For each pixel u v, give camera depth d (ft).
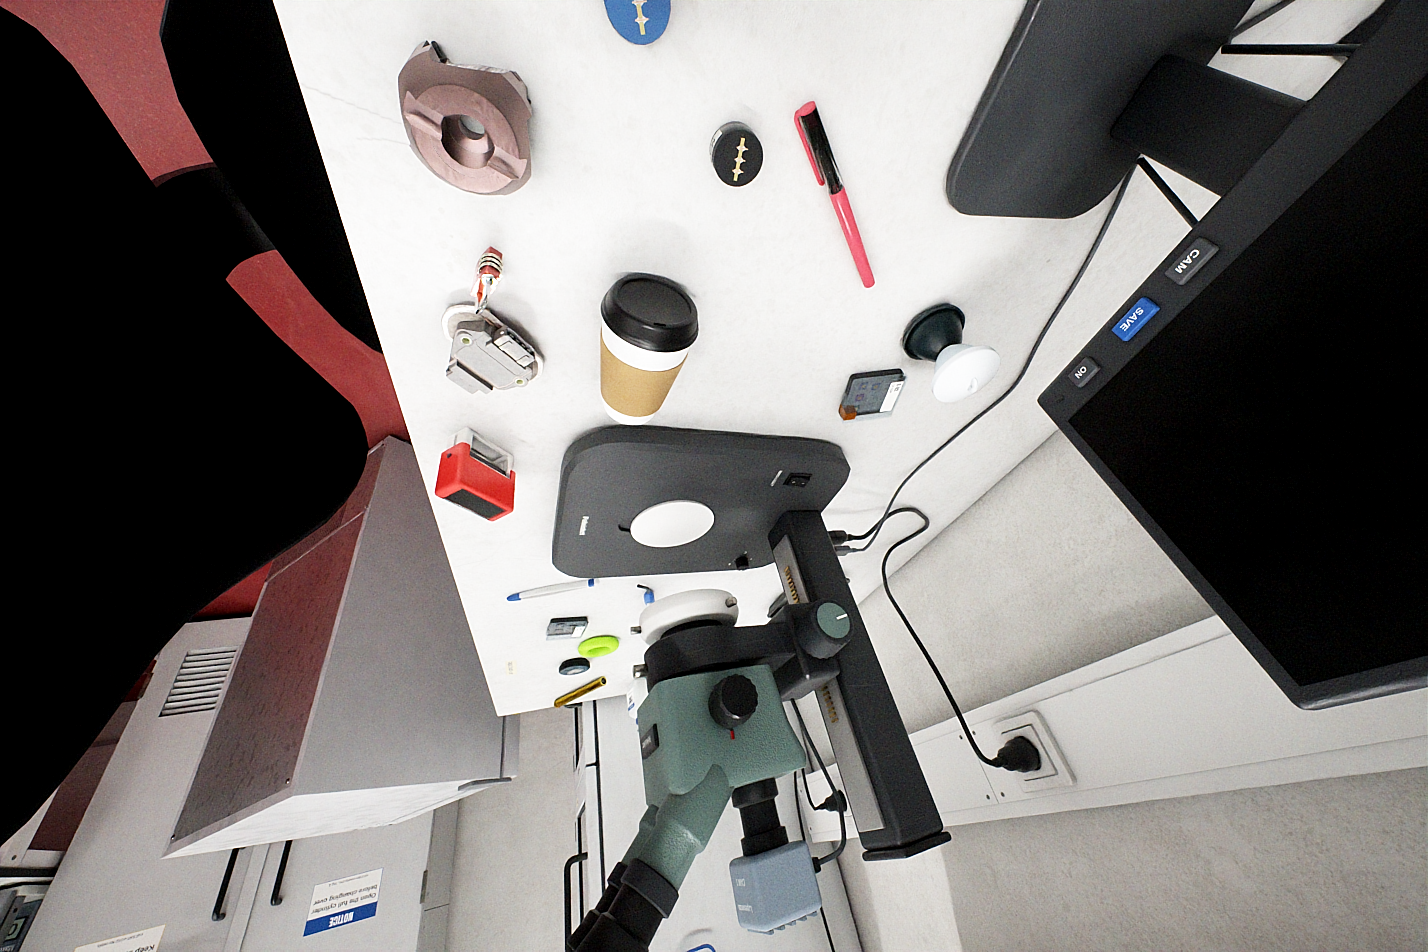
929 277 1.282
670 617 1.419
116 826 4.508
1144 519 0.876
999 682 2.400
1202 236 0.769
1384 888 1.294
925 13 0.828
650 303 1.017
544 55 0.756
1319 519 0.663
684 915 3.243
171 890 4.372
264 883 4.563
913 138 0.988
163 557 1.192
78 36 2.143
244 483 1.388
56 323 0.992
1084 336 1.638
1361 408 0.621
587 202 0.939
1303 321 0.666
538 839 6.701
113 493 1.098
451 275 0.987
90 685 1.056
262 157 1.478
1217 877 1.616
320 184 1.563
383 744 3.121
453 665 3.754
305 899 4.577
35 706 0.970
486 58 0.743
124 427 1.118
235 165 1.479
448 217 0.902
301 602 3.676
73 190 1.027
